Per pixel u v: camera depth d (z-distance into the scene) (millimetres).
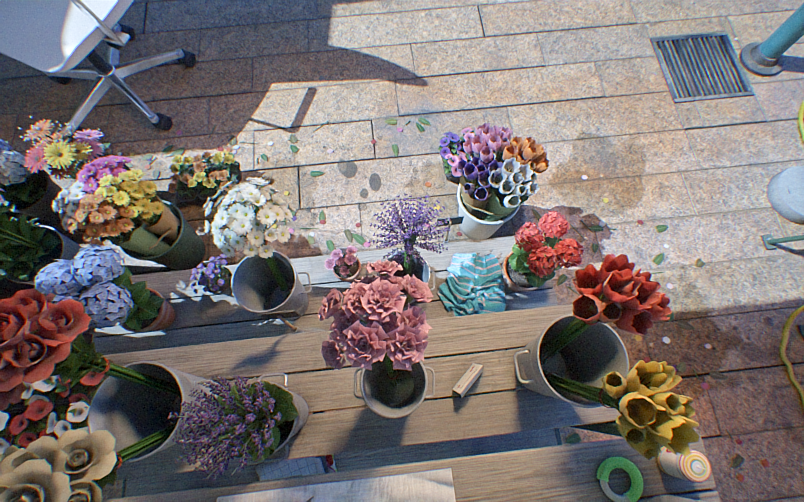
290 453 958
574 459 726
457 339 1039
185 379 792
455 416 982
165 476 1312
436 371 1015
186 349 1033
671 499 666
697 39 2055
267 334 1294
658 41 2046
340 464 1322
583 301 648
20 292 545
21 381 509
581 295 629
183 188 1725
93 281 976
